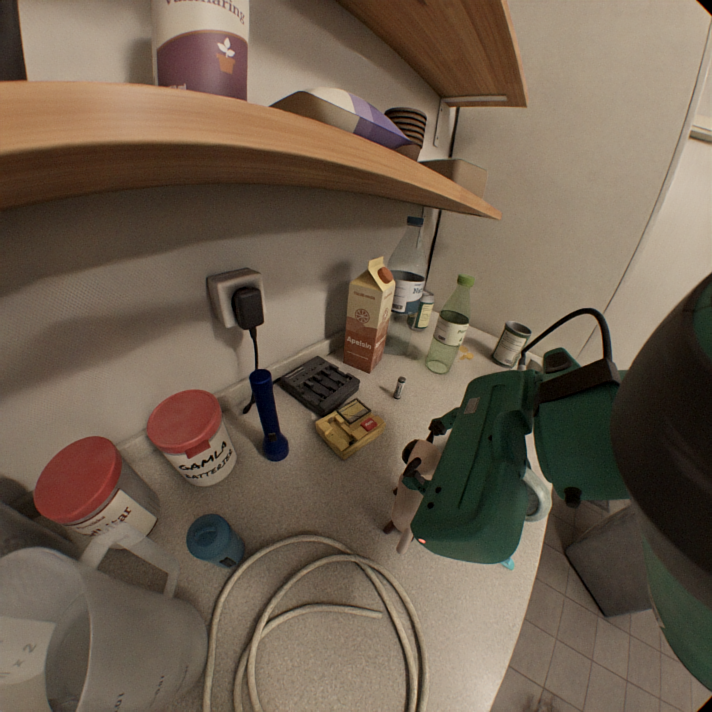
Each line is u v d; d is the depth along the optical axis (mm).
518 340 518
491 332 735
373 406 432
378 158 146
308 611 176
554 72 314
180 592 171
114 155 62
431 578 209
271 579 200
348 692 122
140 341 250
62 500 132
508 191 530
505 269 628
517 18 286
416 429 393
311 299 458
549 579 726
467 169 354
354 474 319
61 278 158
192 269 267
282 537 240
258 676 126
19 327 139
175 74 86
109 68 104
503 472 139
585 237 448
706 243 604
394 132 195
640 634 432
